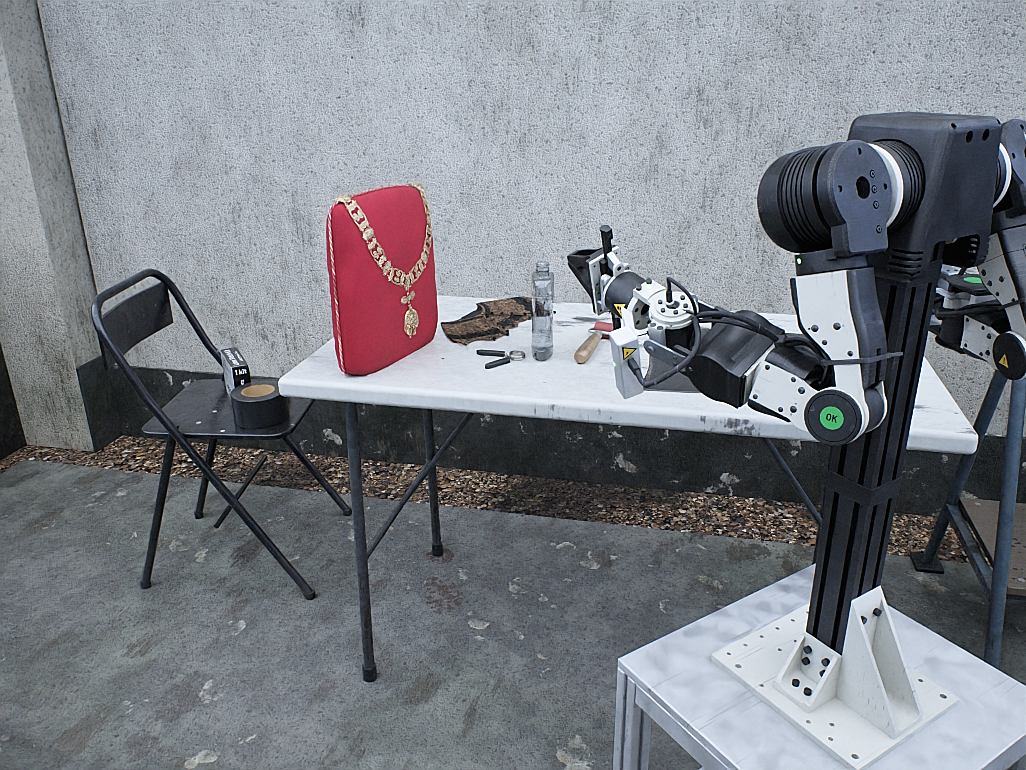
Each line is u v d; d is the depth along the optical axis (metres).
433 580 2.191
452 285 2.541
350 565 2.259
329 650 1.940
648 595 2.121
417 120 2.376
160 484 2.051
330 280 1.482
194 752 1.661
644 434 2.570
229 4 2.374
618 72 2.208
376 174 2.464
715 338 0.911
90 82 2.560
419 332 1.668
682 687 1.162
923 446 1.323
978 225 0.895
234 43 2.413
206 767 1.626
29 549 2.349
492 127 2.336
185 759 1.645
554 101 2.272
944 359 2.295
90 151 2.649
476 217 2.444
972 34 1.997
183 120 2.538
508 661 1.898
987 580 1.769
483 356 1.652
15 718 1.752
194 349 2.842
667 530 2.405
